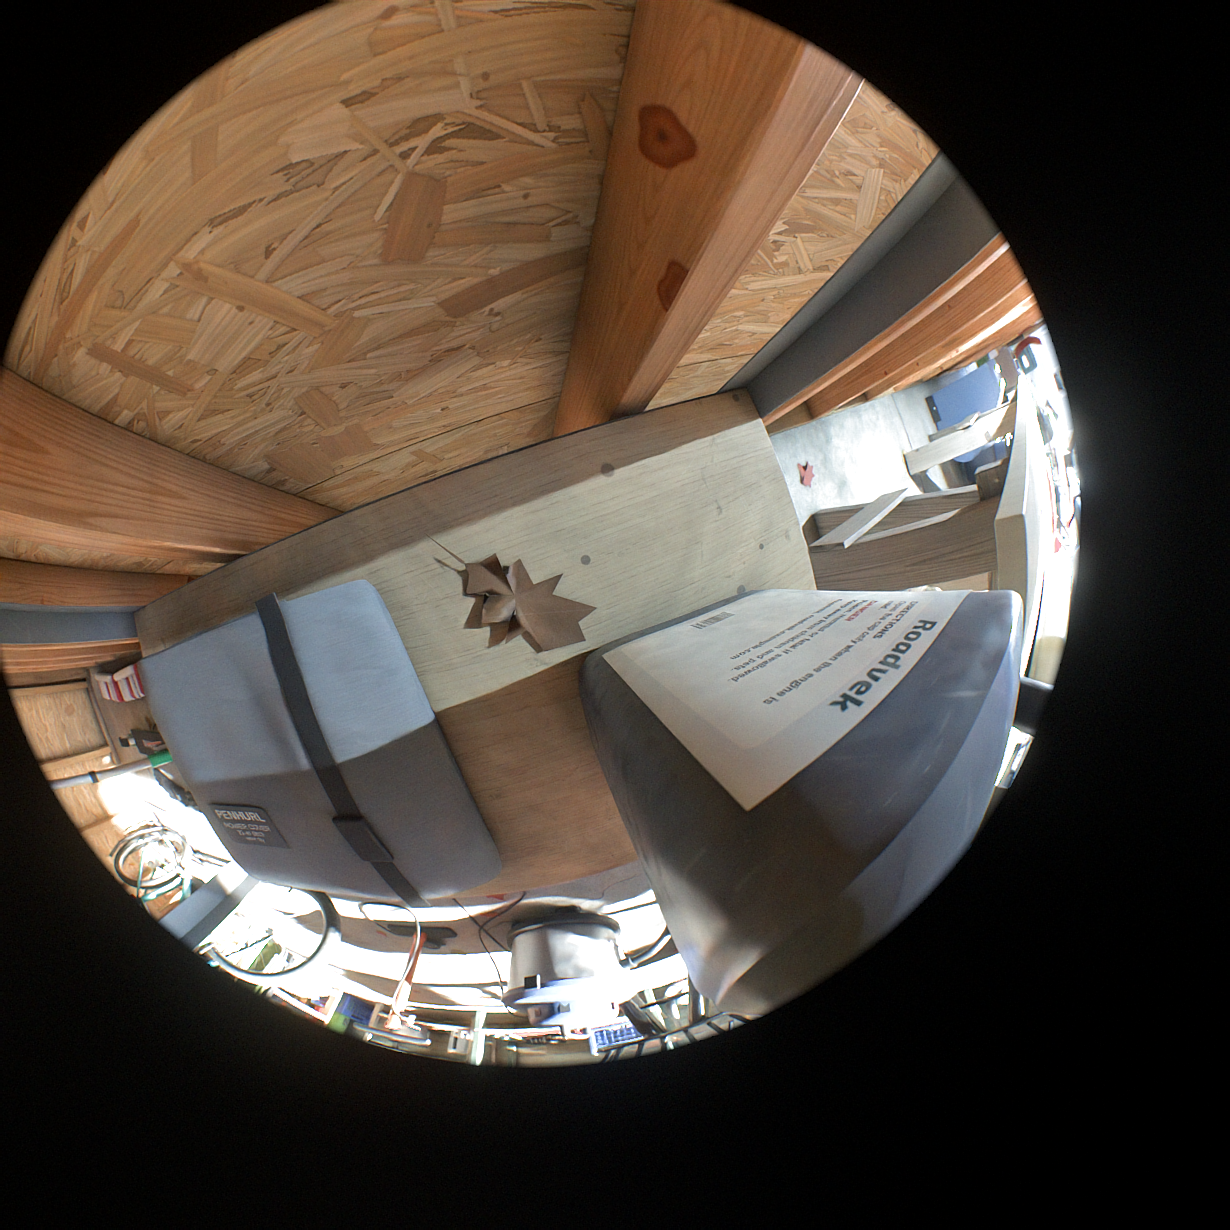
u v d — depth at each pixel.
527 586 0.261
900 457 0.836
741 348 0.423
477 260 0.182
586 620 0.258
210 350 0.141
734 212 0.082
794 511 0.272
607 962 0.335
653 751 0.100
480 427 0.447
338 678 0.205
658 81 0.050
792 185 0.062
